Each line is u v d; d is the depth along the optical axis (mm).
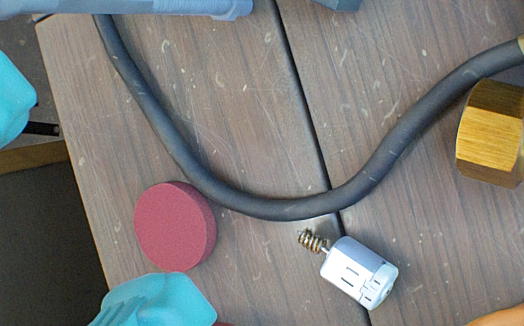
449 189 360
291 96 395
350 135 382
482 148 311
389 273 366
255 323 426
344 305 397
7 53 1740
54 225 1014
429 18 353
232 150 417
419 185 368
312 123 397
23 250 963
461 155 316
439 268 368
